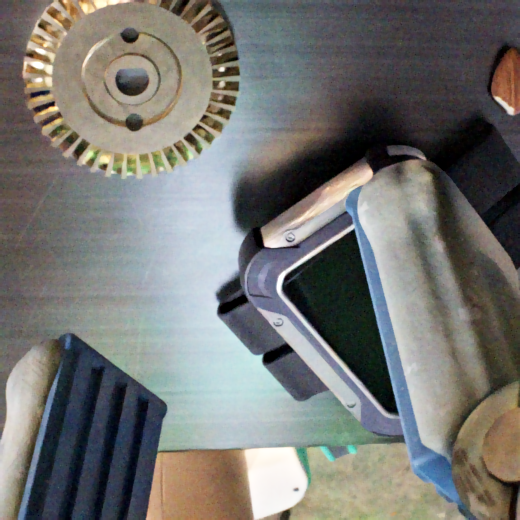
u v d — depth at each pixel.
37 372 0.140
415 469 0.096
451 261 0.107
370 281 0.112
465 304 0.102
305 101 0.366
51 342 0.143
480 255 0.111
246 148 0.373
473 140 0.379
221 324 0.409
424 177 0.116
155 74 0.346
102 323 0.403
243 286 0.360
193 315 0.405
